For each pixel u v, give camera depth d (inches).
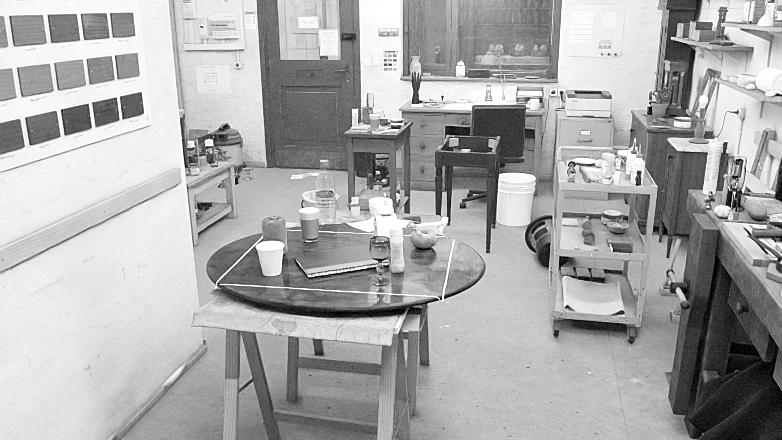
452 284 79.35
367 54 251.34
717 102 181.49
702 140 167.68
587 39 232.23
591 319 128.97
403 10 248.20
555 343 129.14
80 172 89.15
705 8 199.61
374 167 248.75
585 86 237.43
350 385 115.40
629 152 130.77
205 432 102.44
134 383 104.65
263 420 96.32
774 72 120.06
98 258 94.09
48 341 84.69
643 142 188.51
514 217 197.94
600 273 147.06
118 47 94.90
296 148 269.48
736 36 166.03
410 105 236.54
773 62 138.18
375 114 181.75
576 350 126.36
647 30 227.13
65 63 83.76
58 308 86.29
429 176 236.23
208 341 131.01
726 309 92.33
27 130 78.31
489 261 171.46
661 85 214.84
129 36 97.31
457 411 107.60
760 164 136.79
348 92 257.57
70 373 89.26
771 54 139.61
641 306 125.98
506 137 202.15
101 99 91.93
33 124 78.95
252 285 79.49
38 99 79.89
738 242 80.93
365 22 247.81
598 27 230.26
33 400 82.39
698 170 163.82
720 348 94.23
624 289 142.34
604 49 231.99
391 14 244.82
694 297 91.73
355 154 264.60
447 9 244.67
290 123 266.96
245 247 92.24
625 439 99.73
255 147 273.25
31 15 77.30
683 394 97.82
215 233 194.65
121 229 99.16
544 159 248.67
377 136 178.29
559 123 220.08
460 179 253.57
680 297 91.77
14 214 77.74
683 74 196.24
